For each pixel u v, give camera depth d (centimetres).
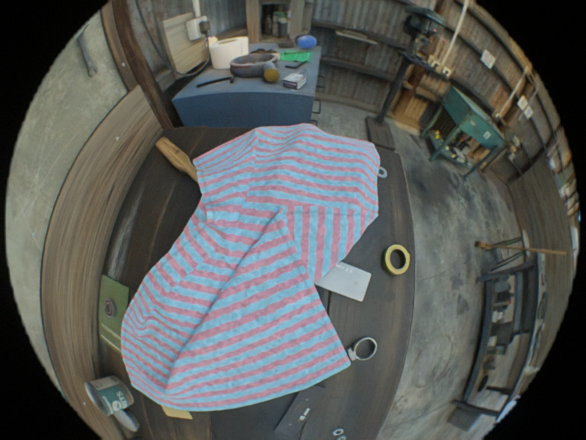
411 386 78.7
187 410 16.2
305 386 20.3
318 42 122.1
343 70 150.7
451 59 78.2
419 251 121.8
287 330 24.4
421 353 90.3
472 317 97.2
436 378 77.8
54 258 10.2
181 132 40.0
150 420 11.7
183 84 56.4
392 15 65.1
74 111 9.0
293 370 21.9
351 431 16.1
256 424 17.1
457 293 107.8
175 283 22.4
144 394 15.5
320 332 24.5
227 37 50.5
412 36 63.6
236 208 26.1
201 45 37.4
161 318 22.2
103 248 25.6
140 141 32.6
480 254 122.1
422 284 111.8
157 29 22.6
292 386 20.6
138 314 20.1
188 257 24.6
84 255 19.3
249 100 42.6
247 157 31.8
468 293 107.0
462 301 104.5
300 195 29.4
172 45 25.7
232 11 52.5
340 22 93.5
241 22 69.4
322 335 24.4
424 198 141.2
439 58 87.1
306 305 25.6
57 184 10.5
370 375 21.7
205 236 26.0
